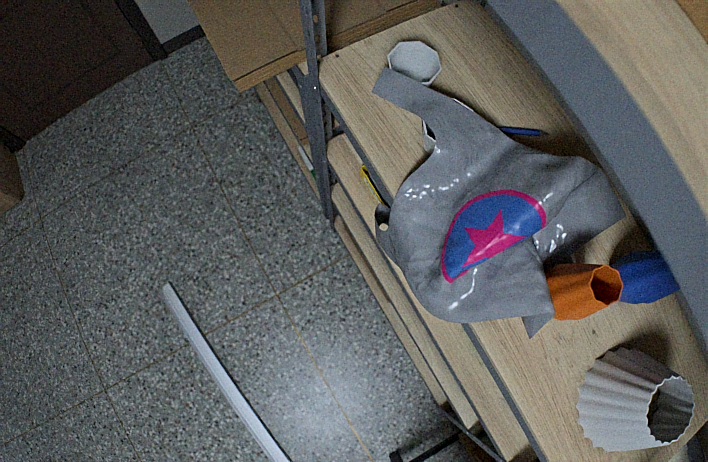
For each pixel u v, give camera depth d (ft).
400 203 2.069
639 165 0.589
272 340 5.709
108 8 5.067
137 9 5.353
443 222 2.006
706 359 1.982
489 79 2.254
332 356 5.689
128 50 6.020
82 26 5.046
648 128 0.535
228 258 5.935
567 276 1.679
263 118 6.418
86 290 5.754
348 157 3.312
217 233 6.008
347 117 2.173
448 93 2.224
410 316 4.159
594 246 2.064
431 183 2.023
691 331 1.976
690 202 0.519
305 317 5.792
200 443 5.357
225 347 5.665
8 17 4.057
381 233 2.364
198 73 6.573
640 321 1.984
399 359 5.705
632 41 0.503
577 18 0.549
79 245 5.897
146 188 6.123
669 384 1.777
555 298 1.732
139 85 6.509
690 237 0.546
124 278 5.818
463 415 3.958
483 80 2.251
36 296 5.694
